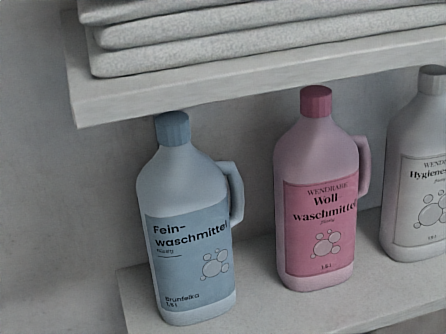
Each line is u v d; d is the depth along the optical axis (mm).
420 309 745
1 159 718
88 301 862
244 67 453
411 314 745
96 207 790
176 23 445
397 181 753
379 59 475
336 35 480
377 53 472
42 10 647
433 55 488
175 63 455
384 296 759
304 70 461
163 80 442
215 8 454
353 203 723
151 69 454
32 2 639
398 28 495
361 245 853
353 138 711
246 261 842
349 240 750
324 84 798
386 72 818
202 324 741
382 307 742
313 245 733
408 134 715
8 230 768
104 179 773
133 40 443
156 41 450
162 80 442
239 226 875
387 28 491
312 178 683
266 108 791
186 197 644
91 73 442
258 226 885
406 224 774
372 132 861
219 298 732
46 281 824
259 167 834
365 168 735
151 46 453
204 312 734
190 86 440
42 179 747
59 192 763
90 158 752
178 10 447
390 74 821
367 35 493
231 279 734
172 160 639
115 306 881
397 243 795
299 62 456
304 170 678
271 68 452
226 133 792
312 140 675
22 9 640
